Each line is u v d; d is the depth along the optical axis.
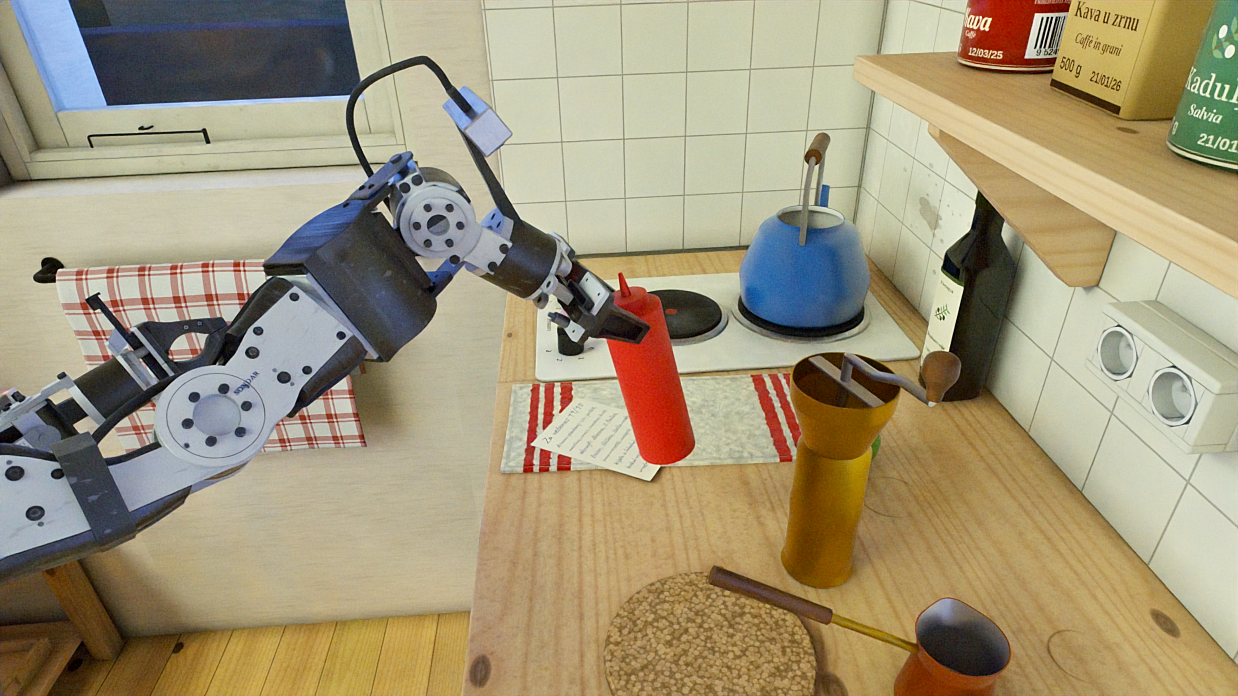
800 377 0.625
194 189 1.220
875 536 0.724
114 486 0.383
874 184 1.237
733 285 1.187
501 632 0.639
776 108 1.213
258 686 1.622
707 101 1.200
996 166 0.651
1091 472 0.749
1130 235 0.377
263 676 1.643
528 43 1.136
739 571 0.690
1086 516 0.739
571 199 1.267
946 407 0.902
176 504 0.414
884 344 1.019
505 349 1.048
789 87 1.198
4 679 1.485
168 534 1.591
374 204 0.502
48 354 1.354
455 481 1.573
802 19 1.147
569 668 0.608
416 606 1.758
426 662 1.662
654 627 0.627
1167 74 0.470
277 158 1.292
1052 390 0.803
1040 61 0.609
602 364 0.994
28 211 1.219
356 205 0.497
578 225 1.292
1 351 1.344
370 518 1.609
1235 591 0.590
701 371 0.979
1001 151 0.484
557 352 1.024
